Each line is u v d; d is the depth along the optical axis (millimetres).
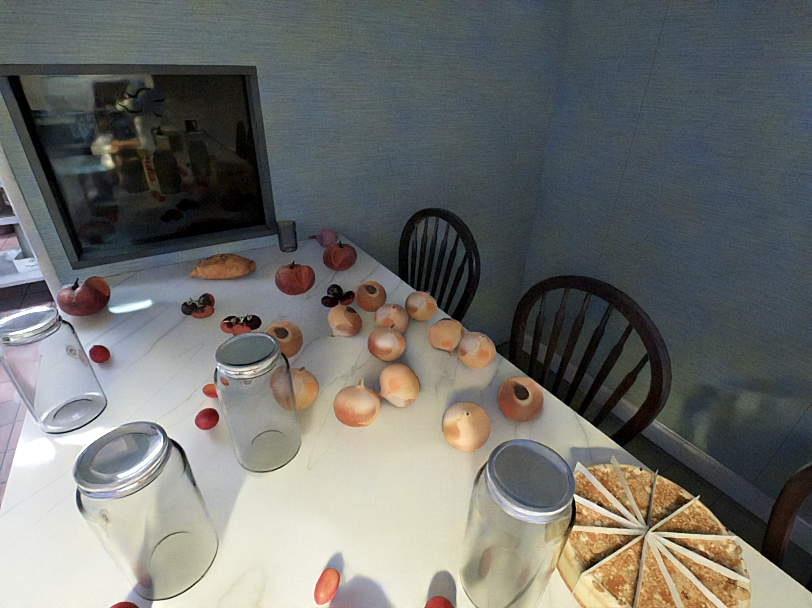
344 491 607
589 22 1651
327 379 830
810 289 1255
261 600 473
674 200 1549
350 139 1441
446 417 671
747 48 1239
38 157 1005
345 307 938
